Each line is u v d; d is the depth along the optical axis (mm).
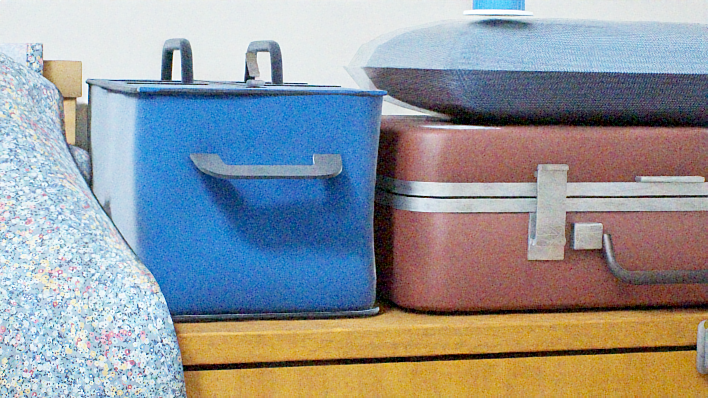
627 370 1321
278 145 1253
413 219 1298
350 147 1270
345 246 1277
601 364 1313
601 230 1322
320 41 1758
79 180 1271
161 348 1166
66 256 1179
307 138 1258
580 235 1317
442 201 1289
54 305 1155
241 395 1221
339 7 1761
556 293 1325
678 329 1327
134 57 1697
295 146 1257
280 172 1220
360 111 1270
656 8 1880
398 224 1314
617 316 1324
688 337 1331
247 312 1262
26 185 1208
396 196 1314
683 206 1349
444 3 1798
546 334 1291
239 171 1213
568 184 1318
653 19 1880
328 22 1759
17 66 1310
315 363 1248
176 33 1709
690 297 1360
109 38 1687
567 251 1324
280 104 1250
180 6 1707
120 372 1151
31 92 1304
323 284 1276
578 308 1363
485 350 1276
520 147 1304
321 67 1761
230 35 1727
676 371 1335
